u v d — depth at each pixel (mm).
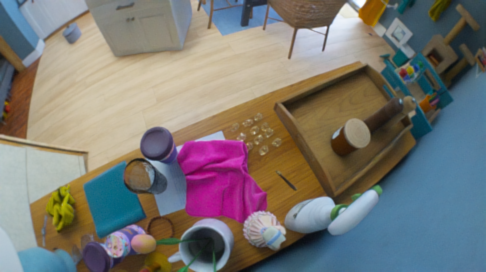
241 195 476
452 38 1022
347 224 230
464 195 152
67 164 1052
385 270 167
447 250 107
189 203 476
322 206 335
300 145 533
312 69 1699
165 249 432
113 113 1442
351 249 285
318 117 585
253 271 435
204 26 1863
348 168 527
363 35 2013
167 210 471
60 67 1648
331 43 1873
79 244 401
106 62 1658
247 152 530
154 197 482
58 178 933
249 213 475
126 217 445
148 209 468
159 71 1615
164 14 1321
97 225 429
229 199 490
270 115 588
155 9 1257
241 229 465
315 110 593
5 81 1304
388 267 168
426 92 799
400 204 313
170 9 1279
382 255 203
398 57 1772
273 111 594
